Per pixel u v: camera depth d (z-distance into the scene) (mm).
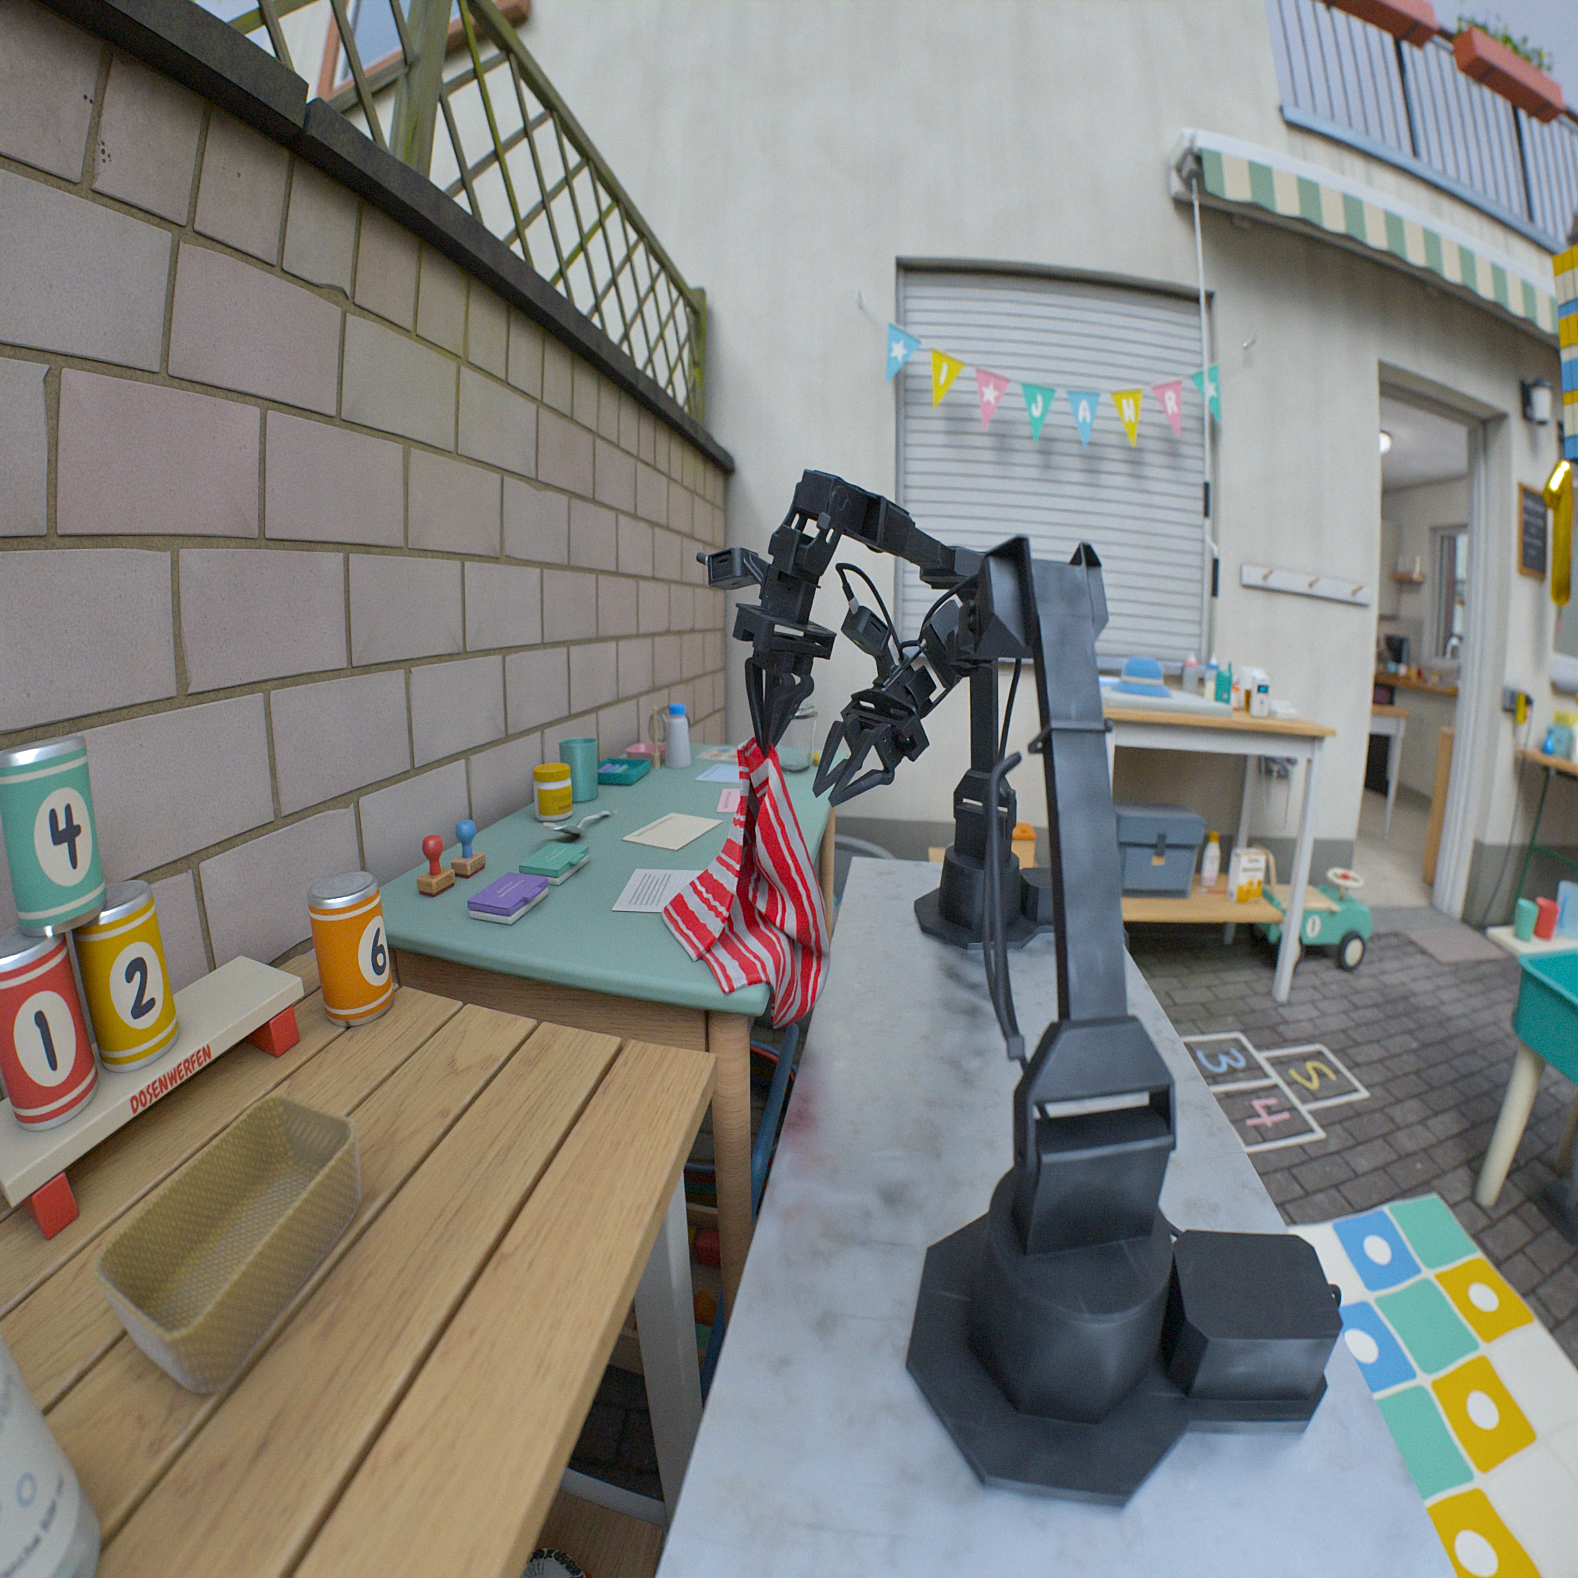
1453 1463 503
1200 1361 283
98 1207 241
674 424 1784
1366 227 1629
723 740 2591
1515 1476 423
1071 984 345
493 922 672
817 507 597
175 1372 174
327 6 2326
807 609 633
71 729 331
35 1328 156
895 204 2186
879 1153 532
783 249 2283
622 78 2240
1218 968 2160
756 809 702
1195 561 2278
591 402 1305
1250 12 1732
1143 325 2165
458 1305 287
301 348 552
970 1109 580
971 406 2345
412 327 737
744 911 677
